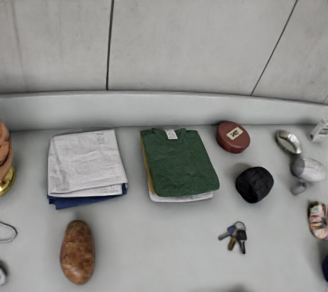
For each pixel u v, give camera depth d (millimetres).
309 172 487
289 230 407
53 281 269
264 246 374
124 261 318
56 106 433
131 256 326
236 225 400
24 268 269
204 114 562
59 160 396
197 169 433
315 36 453
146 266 319
